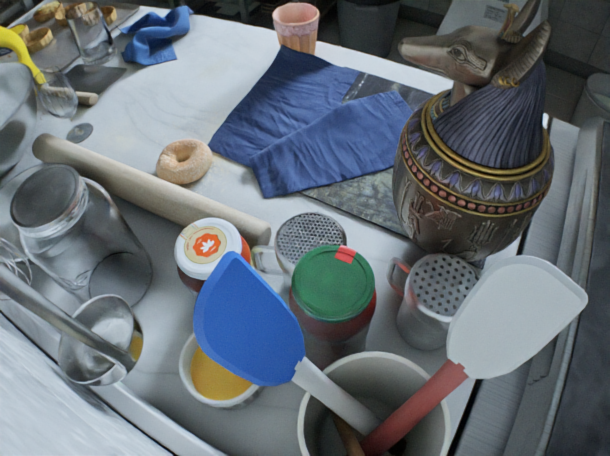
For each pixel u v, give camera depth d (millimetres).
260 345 243
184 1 2251
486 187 346
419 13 2366
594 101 1598
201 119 679
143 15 824
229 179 603
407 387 335
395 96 678
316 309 311
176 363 460
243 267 232
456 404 418
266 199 580
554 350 370
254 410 428
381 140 623
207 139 651
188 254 408
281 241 422
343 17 2019
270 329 249
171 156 607
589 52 1966
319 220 433
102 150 656
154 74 763
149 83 748
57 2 979
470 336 248
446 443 267
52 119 716
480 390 425
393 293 494
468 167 350
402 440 382
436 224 399
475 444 393
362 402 422
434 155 364
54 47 866
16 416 150
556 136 624
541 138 345
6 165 602
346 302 314
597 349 340
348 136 630
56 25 932
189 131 665
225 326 224
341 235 422
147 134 669
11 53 670
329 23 2447
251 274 236
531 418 347
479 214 360
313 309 311
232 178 604
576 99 1999
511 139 325
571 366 334
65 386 306
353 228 547
